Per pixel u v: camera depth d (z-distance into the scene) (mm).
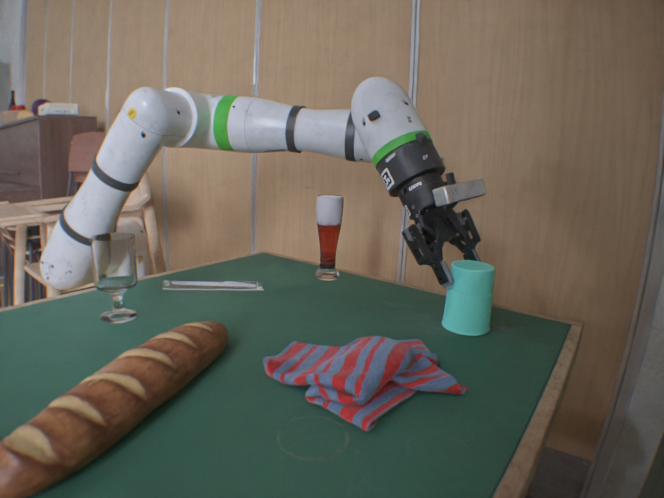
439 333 614
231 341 562
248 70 1500
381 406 405
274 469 327
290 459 340
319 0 1267
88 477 292
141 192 1307
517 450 354
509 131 992
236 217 1651
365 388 402
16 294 1332
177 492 292
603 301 912
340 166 1315
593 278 920
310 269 935
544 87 924
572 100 891
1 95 3701
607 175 871
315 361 503
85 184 780
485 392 453
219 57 1588
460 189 590
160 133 744
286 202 1476
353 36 1215
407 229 621
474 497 298
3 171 2393
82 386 339
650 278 820
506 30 952
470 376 489
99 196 775
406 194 649
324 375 428
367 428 379
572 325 650
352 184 1298
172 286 776
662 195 784
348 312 687
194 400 418
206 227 1781
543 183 962
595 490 934
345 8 1215
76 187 2017
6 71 3516
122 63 2070
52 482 266
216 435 365
